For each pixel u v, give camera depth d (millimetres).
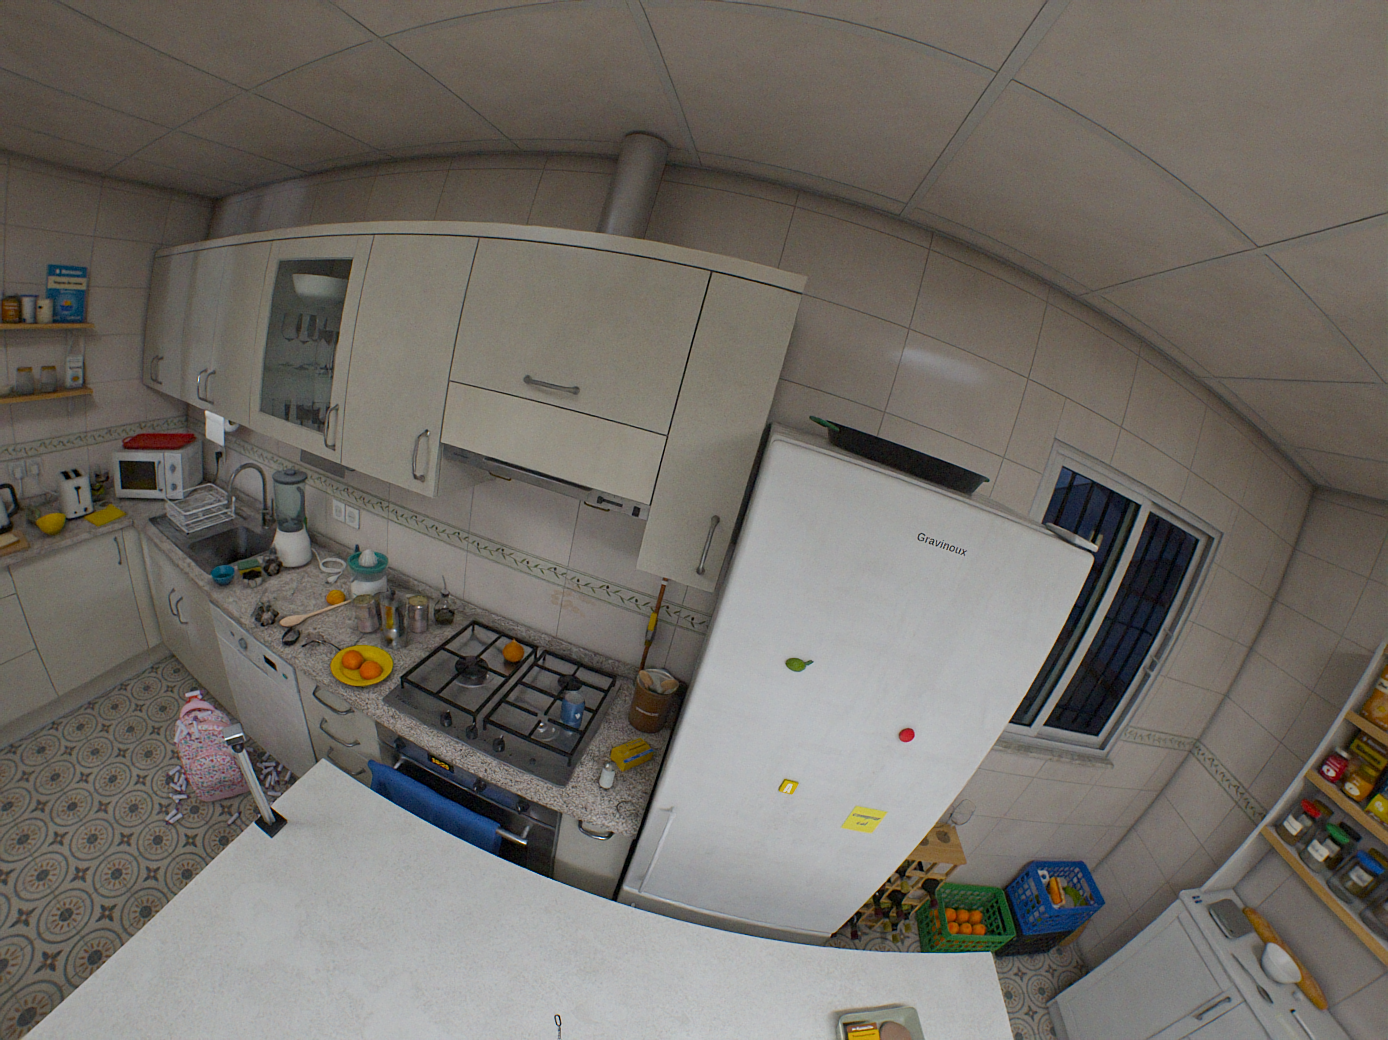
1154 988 648
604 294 958
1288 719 804
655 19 504
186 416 1764
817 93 638
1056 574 631
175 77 392
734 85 680
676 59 622
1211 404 968
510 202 1229
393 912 623
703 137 933
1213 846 915
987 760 1456
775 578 715
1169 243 525
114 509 1178
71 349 900
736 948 767
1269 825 631
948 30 359
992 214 831
